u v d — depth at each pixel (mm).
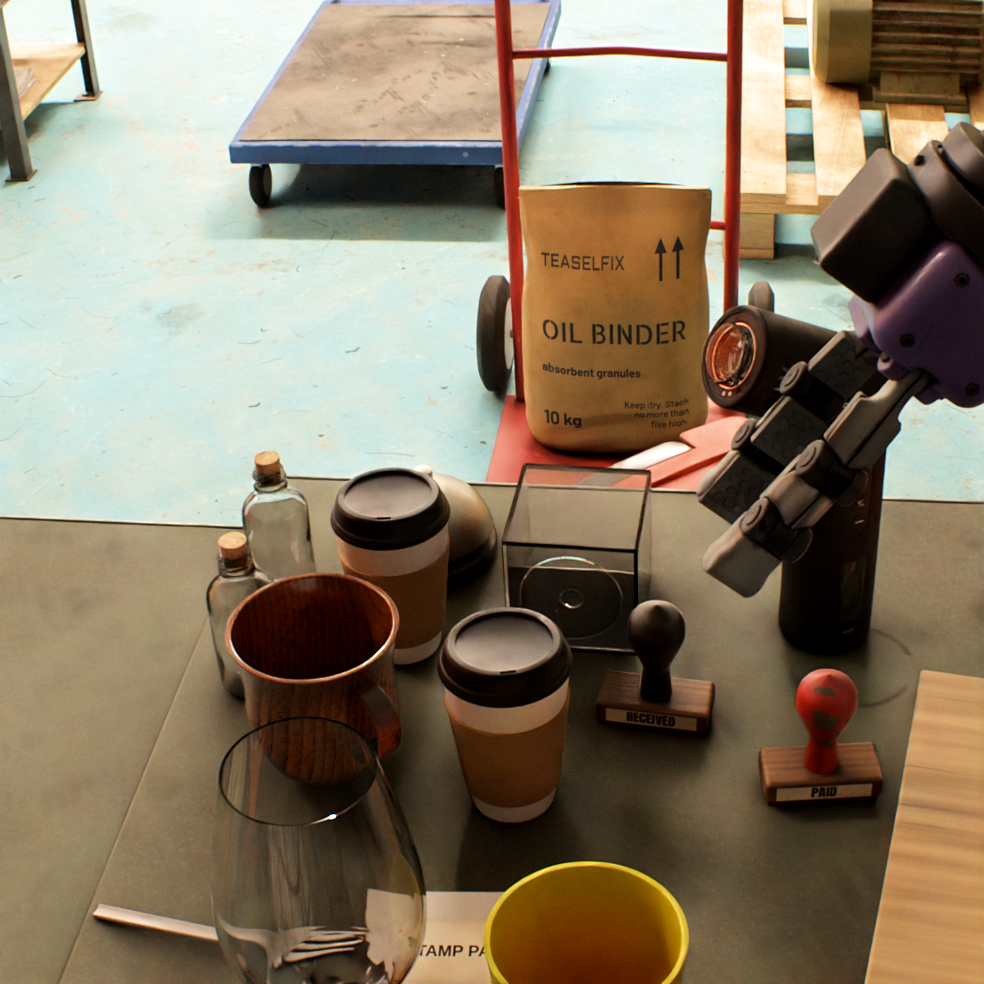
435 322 3271
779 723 960
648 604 932
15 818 942
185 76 4385
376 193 3744
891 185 497
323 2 4296
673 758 943
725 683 990
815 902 853
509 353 3021
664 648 925
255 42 4557
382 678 900
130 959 844
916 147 3480
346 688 880
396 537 951
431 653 1019
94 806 947
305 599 943
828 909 849
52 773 970
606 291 2691
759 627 1028
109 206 3773
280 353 3208
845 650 1007
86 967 841
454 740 963
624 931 729
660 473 1941
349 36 4073
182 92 4296
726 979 817
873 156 520
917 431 2896
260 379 3137
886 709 964
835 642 1000
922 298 497
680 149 3855
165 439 2992
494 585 1074
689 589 1061
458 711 864
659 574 1074
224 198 3768
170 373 3172
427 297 3352
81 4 4166
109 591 1104
